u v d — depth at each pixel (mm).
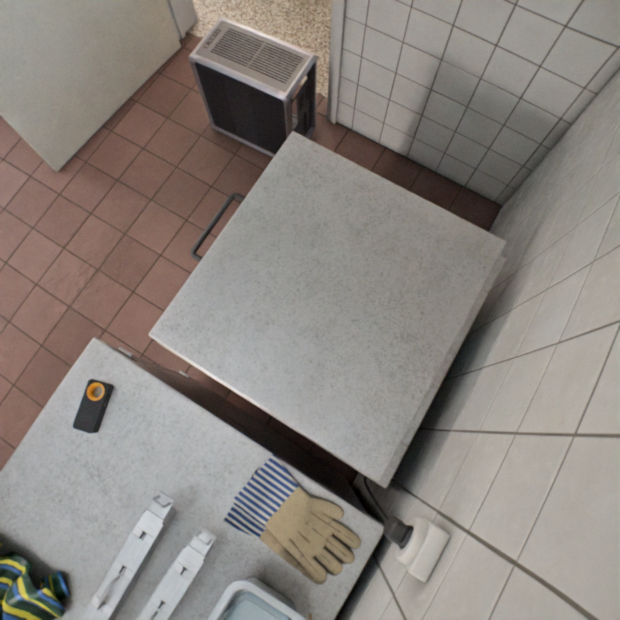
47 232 2030
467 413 873
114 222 2037
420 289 965
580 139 1211
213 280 979
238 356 933
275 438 1368
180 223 2029
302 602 847
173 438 934
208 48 1720
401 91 1756
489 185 1951
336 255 989
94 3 1727
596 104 1235
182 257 1985
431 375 915
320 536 857
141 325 1905
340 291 967
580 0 1120
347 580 857
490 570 478
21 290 1957
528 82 1403
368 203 1022
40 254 2002
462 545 578
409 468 1054
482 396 845
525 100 1472
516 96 1479
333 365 924
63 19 1661
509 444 621
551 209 1119
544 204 1226
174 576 772
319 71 2240
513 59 1362
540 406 594
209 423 941
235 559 871
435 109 1740
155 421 944
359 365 923
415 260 983
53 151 2011
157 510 805
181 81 2240
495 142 1715
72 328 1907
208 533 794
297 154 1059
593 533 362
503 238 1548
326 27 2318
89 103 2021
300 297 965
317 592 852
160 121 2178
